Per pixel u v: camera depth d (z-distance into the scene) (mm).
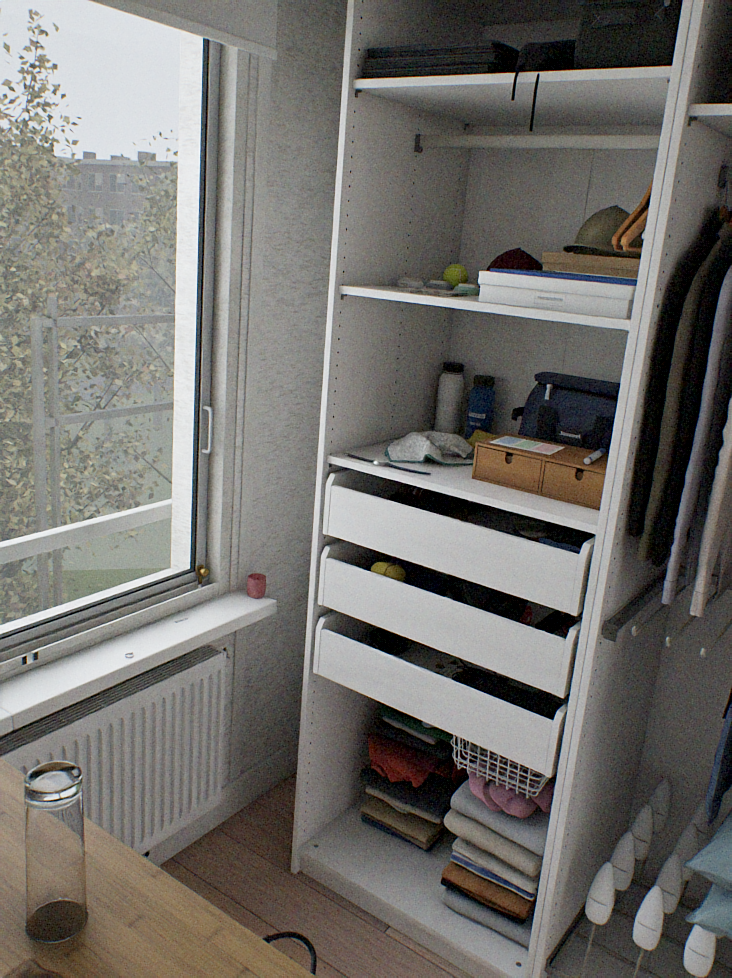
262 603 2414
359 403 2207
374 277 2137
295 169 2294
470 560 1935
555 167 2239
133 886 895
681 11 1481
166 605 2273
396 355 2297
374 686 2171
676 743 2328
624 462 1683
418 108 2117
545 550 1821
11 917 843
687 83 1496
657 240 1572
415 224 2232
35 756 1894
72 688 1904
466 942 2169
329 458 2138
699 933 1847
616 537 1740
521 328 2376
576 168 2208
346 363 2123
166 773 2263
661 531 1709
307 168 2332
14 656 1969
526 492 1956
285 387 2462
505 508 1872
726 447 1637
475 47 1747
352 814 2614
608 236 1997
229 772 2653
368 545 2100
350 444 2215
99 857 932
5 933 824
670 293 1624
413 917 2235
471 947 2155
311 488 2673
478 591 1991
